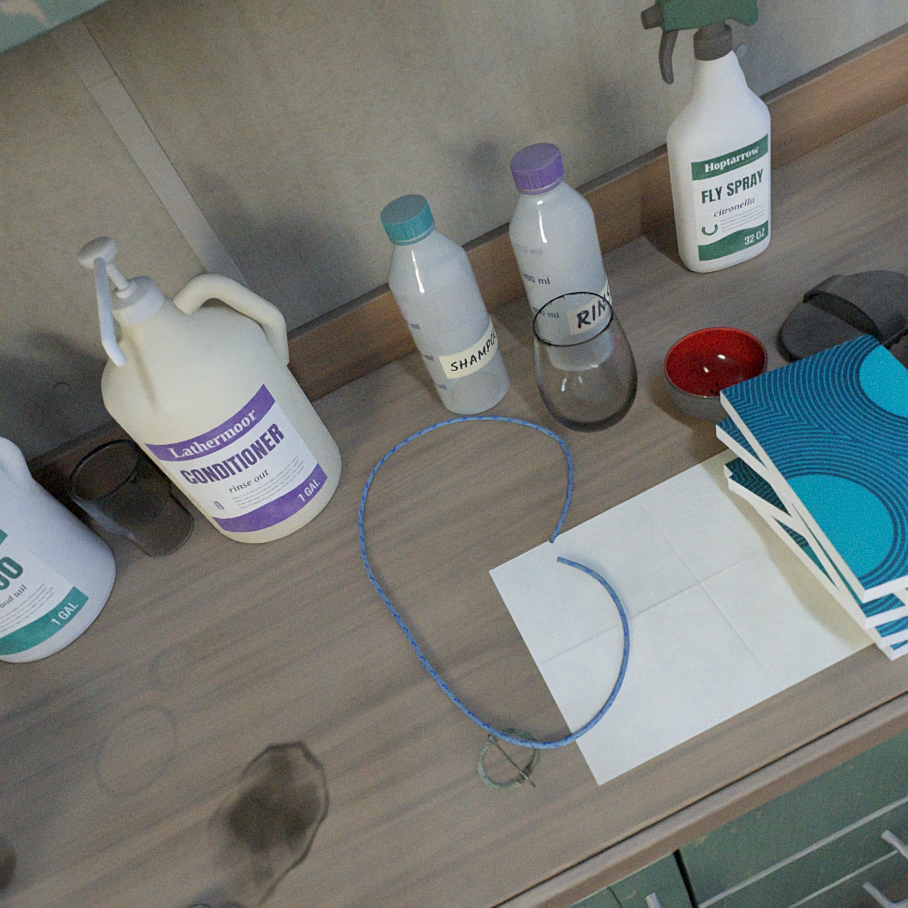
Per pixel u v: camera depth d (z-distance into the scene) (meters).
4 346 0.786
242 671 0.725
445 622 0.694
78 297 0.779
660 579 0.658
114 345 0.545
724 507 0.683
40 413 0.847
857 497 0.550
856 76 0.904
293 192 0.786
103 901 0.627
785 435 0.599
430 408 0.870
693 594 0.641
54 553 0.766
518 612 0.678
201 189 0.753
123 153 0.709
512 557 0.716
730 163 0.771
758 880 0.782
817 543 0.570
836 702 0.558
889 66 0.910
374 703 0.665
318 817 0.618
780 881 0.823
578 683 0.623
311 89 0.729
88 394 0.852
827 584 0.605
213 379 0.670
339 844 0.600
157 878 0.626
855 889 1.027
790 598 0.615
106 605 0.829
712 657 0.604
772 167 0.947
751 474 0.658
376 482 0.824
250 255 0.813
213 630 0.765
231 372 0.677
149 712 0.728
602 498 0.727
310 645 0.721
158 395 0.666
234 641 0.750
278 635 0.739
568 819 0.562
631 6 0.782
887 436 0.573
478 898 0.548
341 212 0.817
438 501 0.783
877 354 0.622
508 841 0.565
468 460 0.805
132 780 0.688
